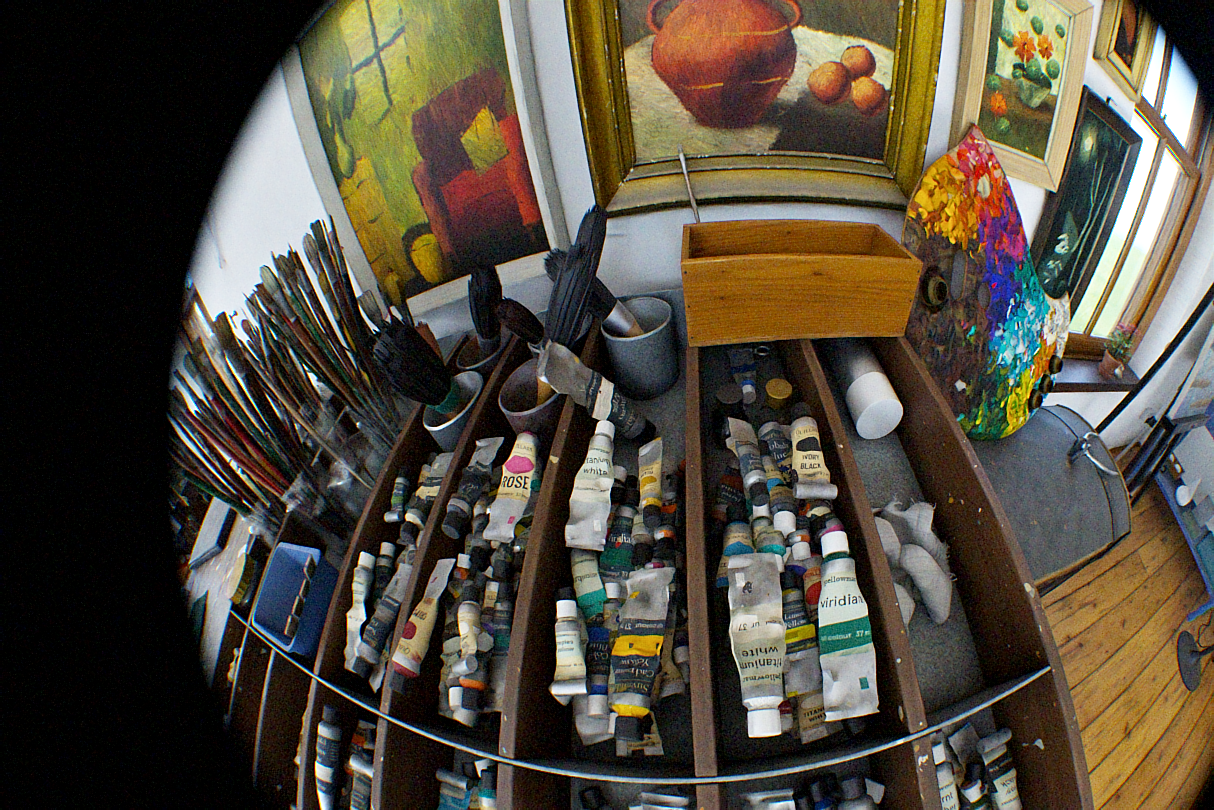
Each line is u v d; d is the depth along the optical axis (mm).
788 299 354
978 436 593
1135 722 501
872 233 411
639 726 172
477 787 170
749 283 338
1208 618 552
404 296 315
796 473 274
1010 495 540
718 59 330
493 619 217
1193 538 683
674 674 231
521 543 258
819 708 208
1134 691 572
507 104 316
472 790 166
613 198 447
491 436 359
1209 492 723
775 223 399
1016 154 396
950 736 206
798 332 385
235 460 127
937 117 393
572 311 329
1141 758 406
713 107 381
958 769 188
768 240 415
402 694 147
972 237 439
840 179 457
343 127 213
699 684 186
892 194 463
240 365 119
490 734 216
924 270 439
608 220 506
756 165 441
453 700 170
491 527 253
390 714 144
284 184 209
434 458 333
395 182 328
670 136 406
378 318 291
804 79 354
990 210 424
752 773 154
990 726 210
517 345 425
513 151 370
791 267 328
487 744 182
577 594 255
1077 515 510
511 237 468
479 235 449
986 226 434
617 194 446
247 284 268
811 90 365
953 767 190
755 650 197
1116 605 809
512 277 497
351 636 180
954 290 638
